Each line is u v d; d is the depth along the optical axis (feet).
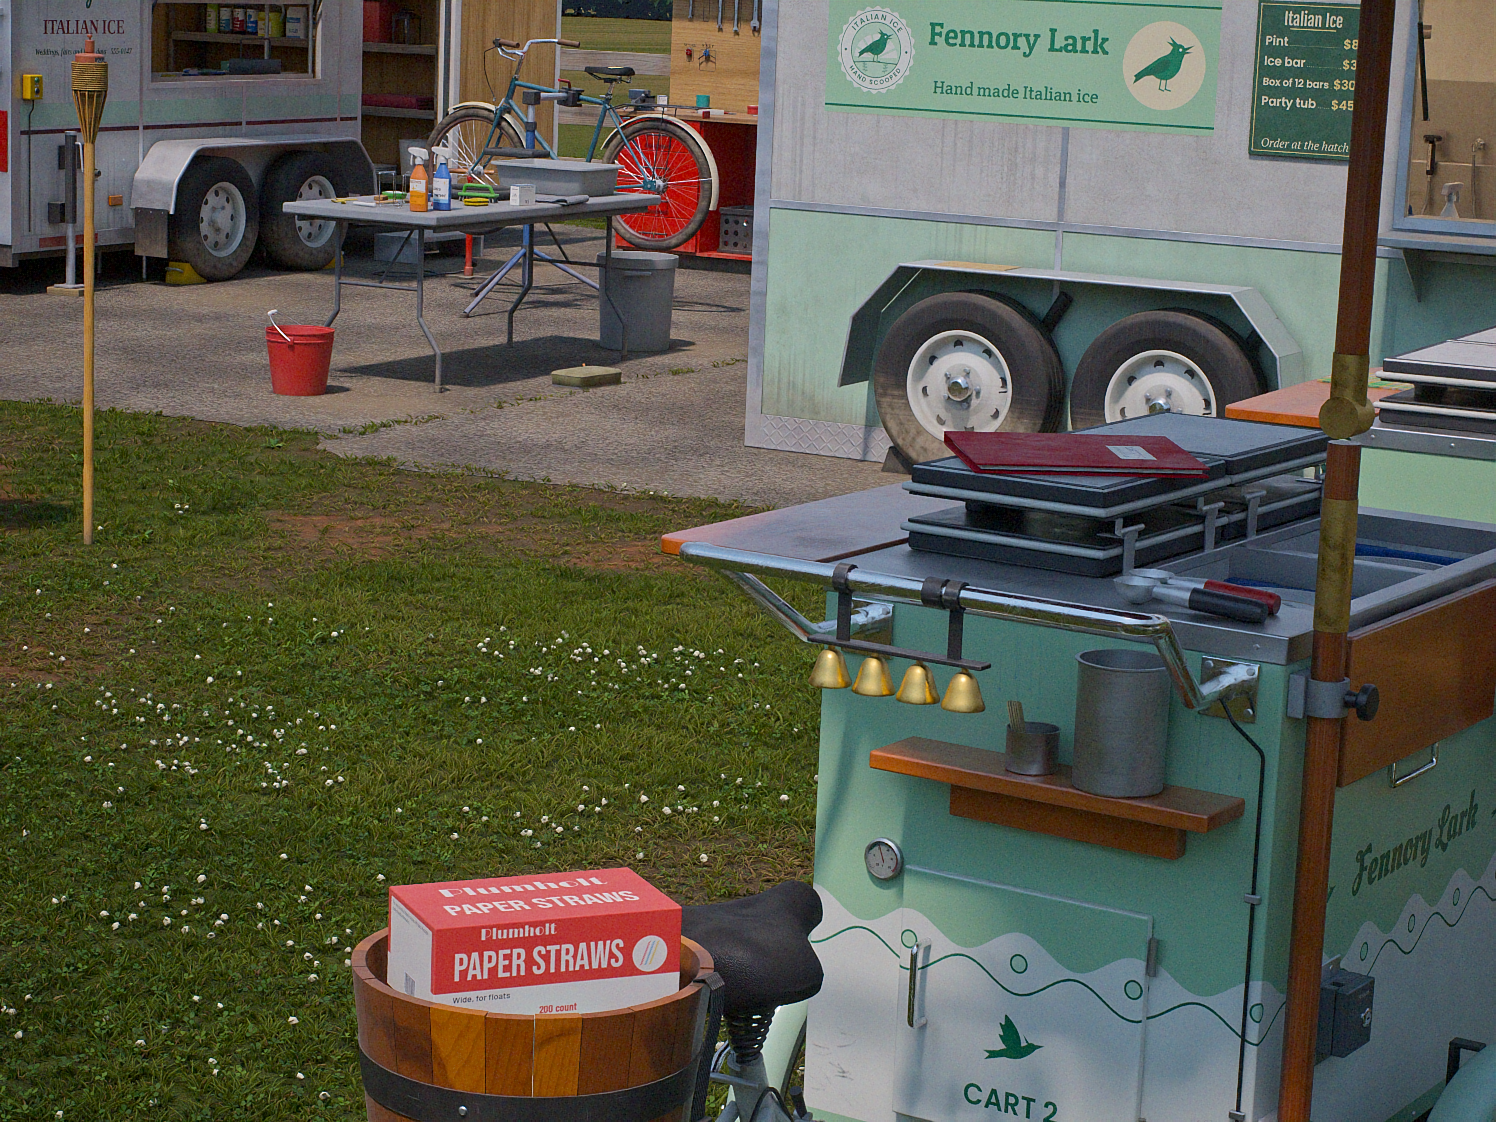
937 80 38.010
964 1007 12.835
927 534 13.293
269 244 58.119
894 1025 13.097
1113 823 12.305
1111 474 13.170
